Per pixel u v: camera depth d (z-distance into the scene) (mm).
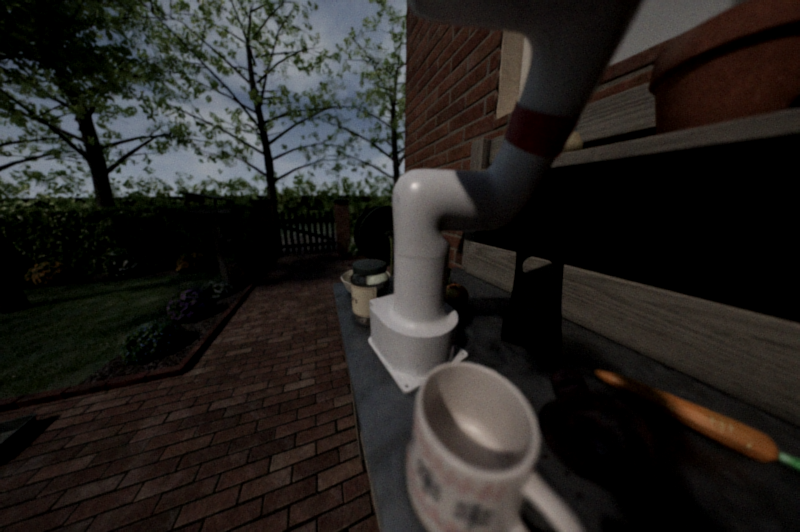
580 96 134
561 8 106
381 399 230
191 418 902
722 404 200
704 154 177
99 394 976
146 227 2995
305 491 676
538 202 503
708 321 224
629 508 129
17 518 522
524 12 111
